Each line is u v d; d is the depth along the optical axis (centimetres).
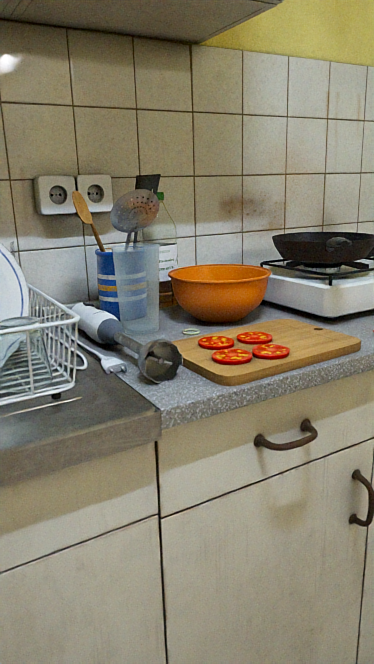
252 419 76.2
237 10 98.5
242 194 136.1
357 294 102.9
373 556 101.4
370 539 99.5
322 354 80.2
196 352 82.0
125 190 119.2
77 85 108.5
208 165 128.8
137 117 116.8
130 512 68.7
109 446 62.4
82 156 112.4
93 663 71.4
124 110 114.8
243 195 136.2
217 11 98.7
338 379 84.0
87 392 73.1
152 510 70.5
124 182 118.6
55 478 61.9
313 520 89.1
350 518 94.2
